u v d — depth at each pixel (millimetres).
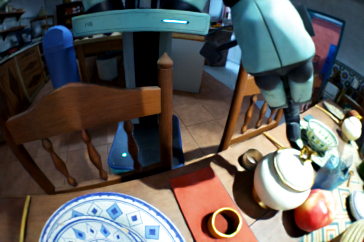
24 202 143
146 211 186
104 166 1018
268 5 69
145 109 296
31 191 659
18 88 1217
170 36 718
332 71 1825
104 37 1242
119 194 200
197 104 1876
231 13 108
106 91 239
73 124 235
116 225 128
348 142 350
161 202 218
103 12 370
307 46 68
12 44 1310
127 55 745
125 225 170
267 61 86
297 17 74
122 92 255
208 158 303
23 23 1500
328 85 1728
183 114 1672
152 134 1008
